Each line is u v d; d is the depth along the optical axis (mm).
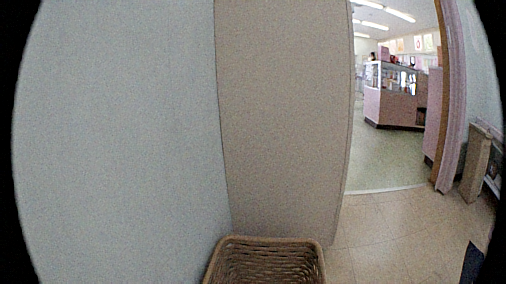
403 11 2549
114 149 173
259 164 576
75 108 103
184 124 356
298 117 509
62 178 83
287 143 539
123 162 190
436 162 840
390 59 1963
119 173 181
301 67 466
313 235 627
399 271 456
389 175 1148
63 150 87
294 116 511
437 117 943
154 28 228
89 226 115
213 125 511
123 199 184
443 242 408
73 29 73
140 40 202
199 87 416
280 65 475
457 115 520
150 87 242
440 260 339
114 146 173
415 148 1520
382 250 599
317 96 481
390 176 1132
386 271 492
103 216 143
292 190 583
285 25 437
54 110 70
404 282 395
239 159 584
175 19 283
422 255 448
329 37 423
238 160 586
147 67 229
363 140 1881
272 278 511
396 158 1380
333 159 526
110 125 165
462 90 436
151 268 219
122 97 183
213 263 402
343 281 533
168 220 289
